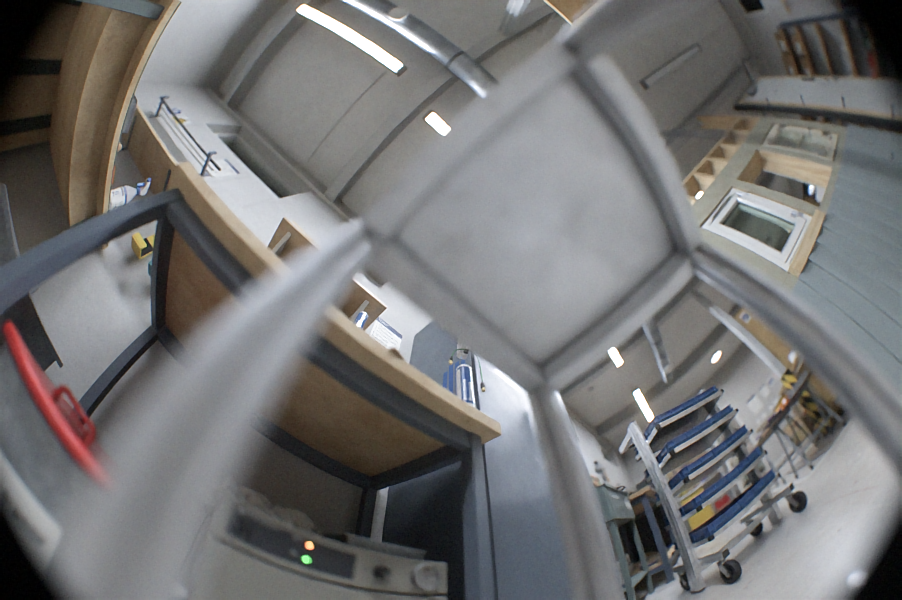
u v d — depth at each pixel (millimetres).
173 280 390
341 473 683
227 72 1344
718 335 3120
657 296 312
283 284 126
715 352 3186
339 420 589
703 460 698
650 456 985
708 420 859
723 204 941
